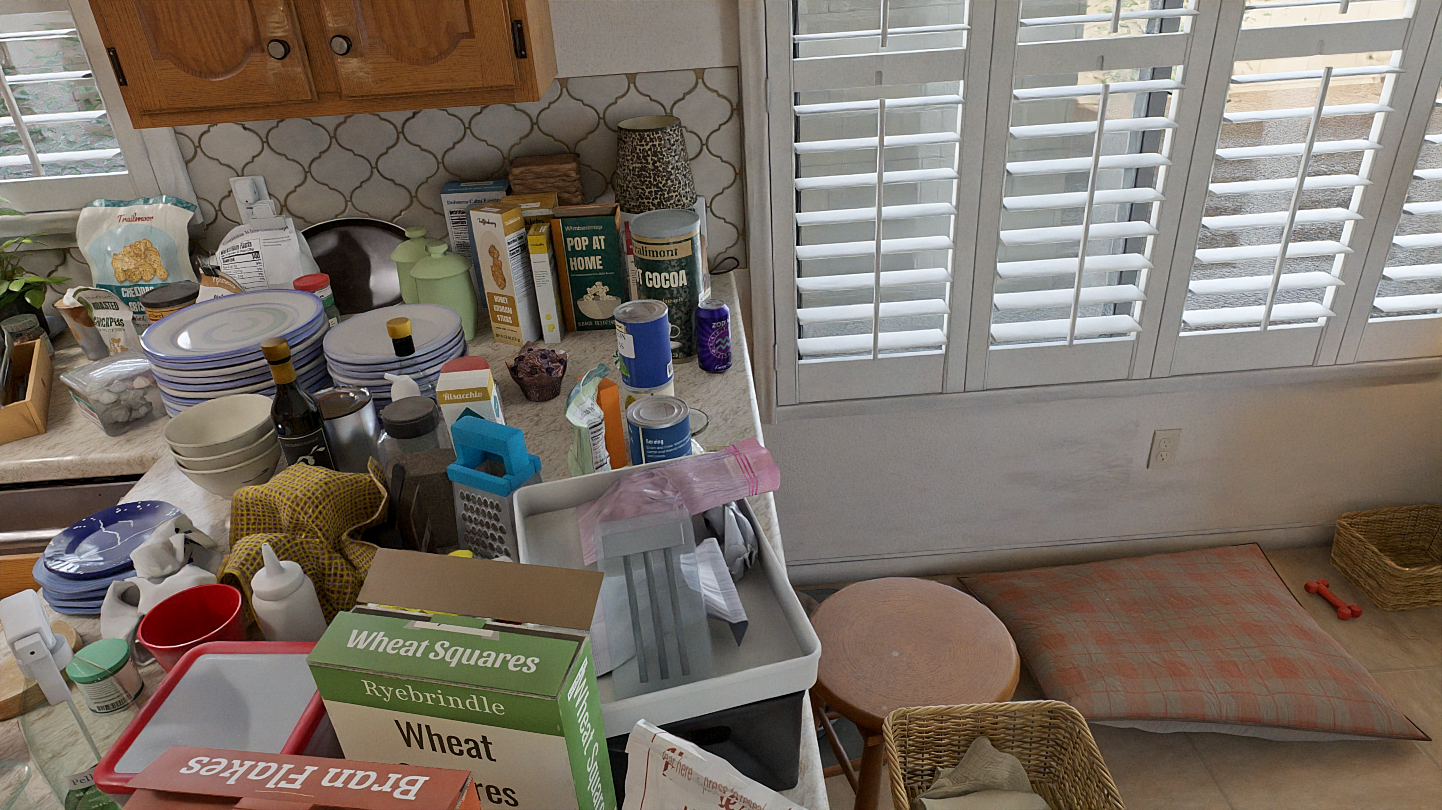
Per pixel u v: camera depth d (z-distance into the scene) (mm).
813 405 2177
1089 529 2445
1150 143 2087
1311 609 2290
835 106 1851
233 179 1891
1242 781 1872
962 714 1157
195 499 1343
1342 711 1883
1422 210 1998
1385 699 1924
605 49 1817
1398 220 2024
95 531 1187
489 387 1049
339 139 1868
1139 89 1840
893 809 1862
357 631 658
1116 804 1015
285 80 1512
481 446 1016
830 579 2474
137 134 1808
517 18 1502
